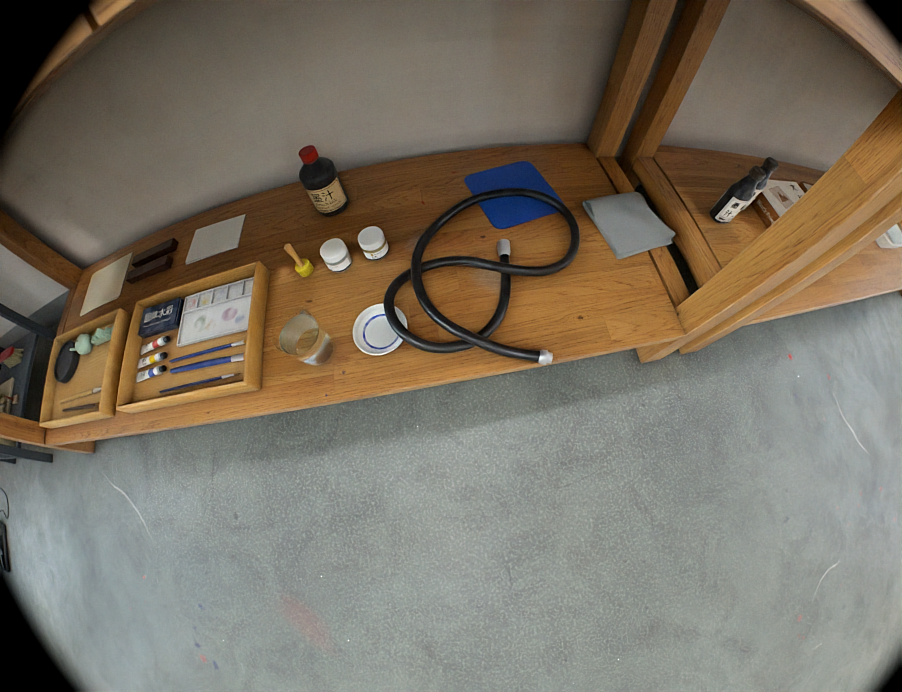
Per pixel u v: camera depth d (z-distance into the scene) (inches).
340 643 17.98
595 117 24.35
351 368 18.40
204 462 22.22
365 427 23.72
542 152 25.35
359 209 22.78
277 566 19.78
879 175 5.61
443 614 19.13
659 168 25.63
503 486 22.37
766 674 15.41
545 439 23.57
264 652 17.10
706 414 24.18
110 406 16.39
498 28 16.32
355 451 23.08
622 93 19.39
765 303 16.34
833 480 21.51
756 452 22.92
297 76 16.48
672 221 23.76
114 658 13.60
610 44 17.70
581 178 24.26
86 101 9.72
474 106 22.17
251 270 19.75
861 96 16.64
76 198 15.61
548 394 24.78
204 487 21.49
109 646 14.04
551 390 24.89
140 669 14.00
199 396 16.60
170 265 21.17
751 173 18.24
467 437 23.59
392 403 24.41
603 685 16.87
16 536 15.24
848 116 20.08
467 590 19.78
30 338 20.45
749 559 19.74
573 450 23.28
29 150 8.70
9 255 14.07
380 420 23.93
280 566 19.80
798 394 24.72
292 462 22.62
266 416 23.81
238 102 16.55
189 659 15.74
